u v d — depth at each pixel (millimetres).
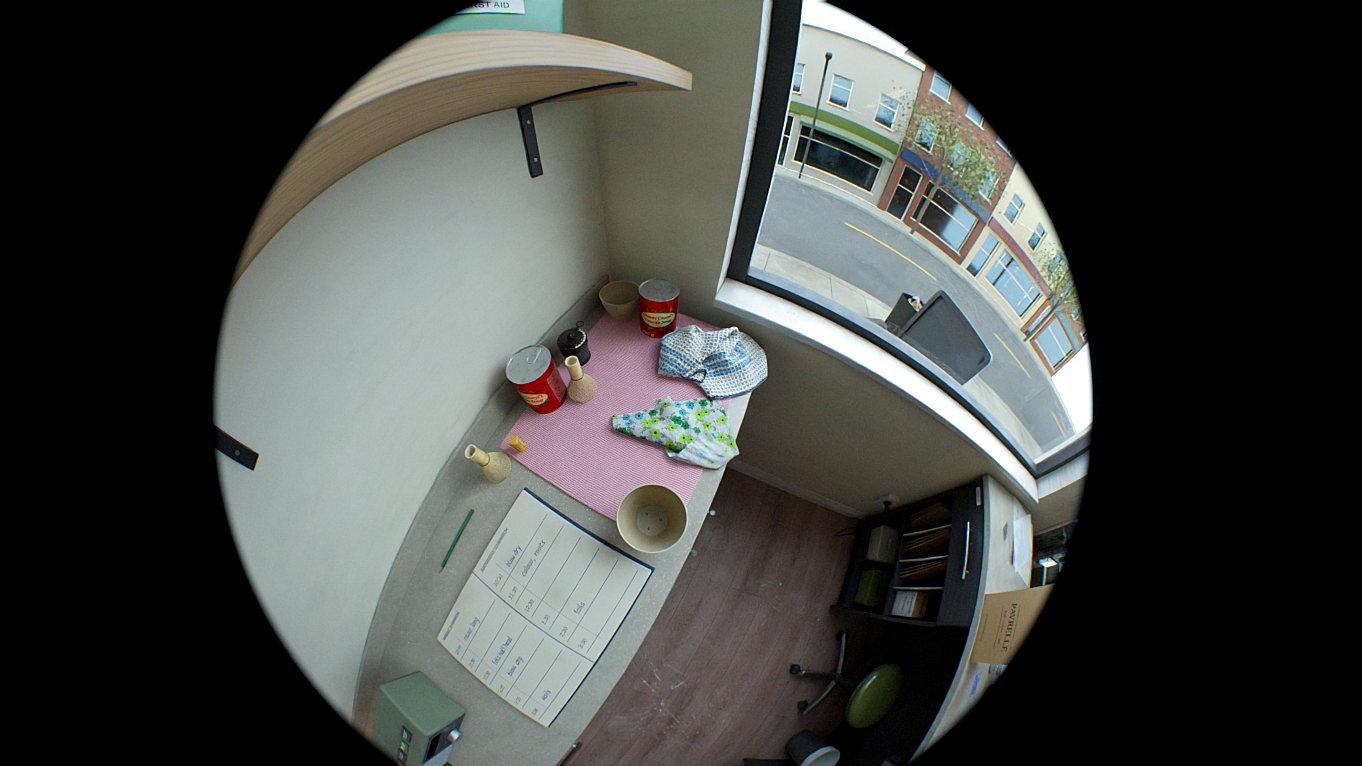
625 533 344
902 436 575
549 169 307
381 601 225
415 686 151
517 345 465
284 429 91
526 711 204
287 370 88
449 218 218
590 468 441
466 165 188
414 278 217
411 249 193
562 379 493
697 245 485
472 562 347
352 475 197
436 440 349
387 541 263
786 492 1276
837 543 1111
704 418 489
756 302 562
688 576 1082
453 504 397
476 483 421
